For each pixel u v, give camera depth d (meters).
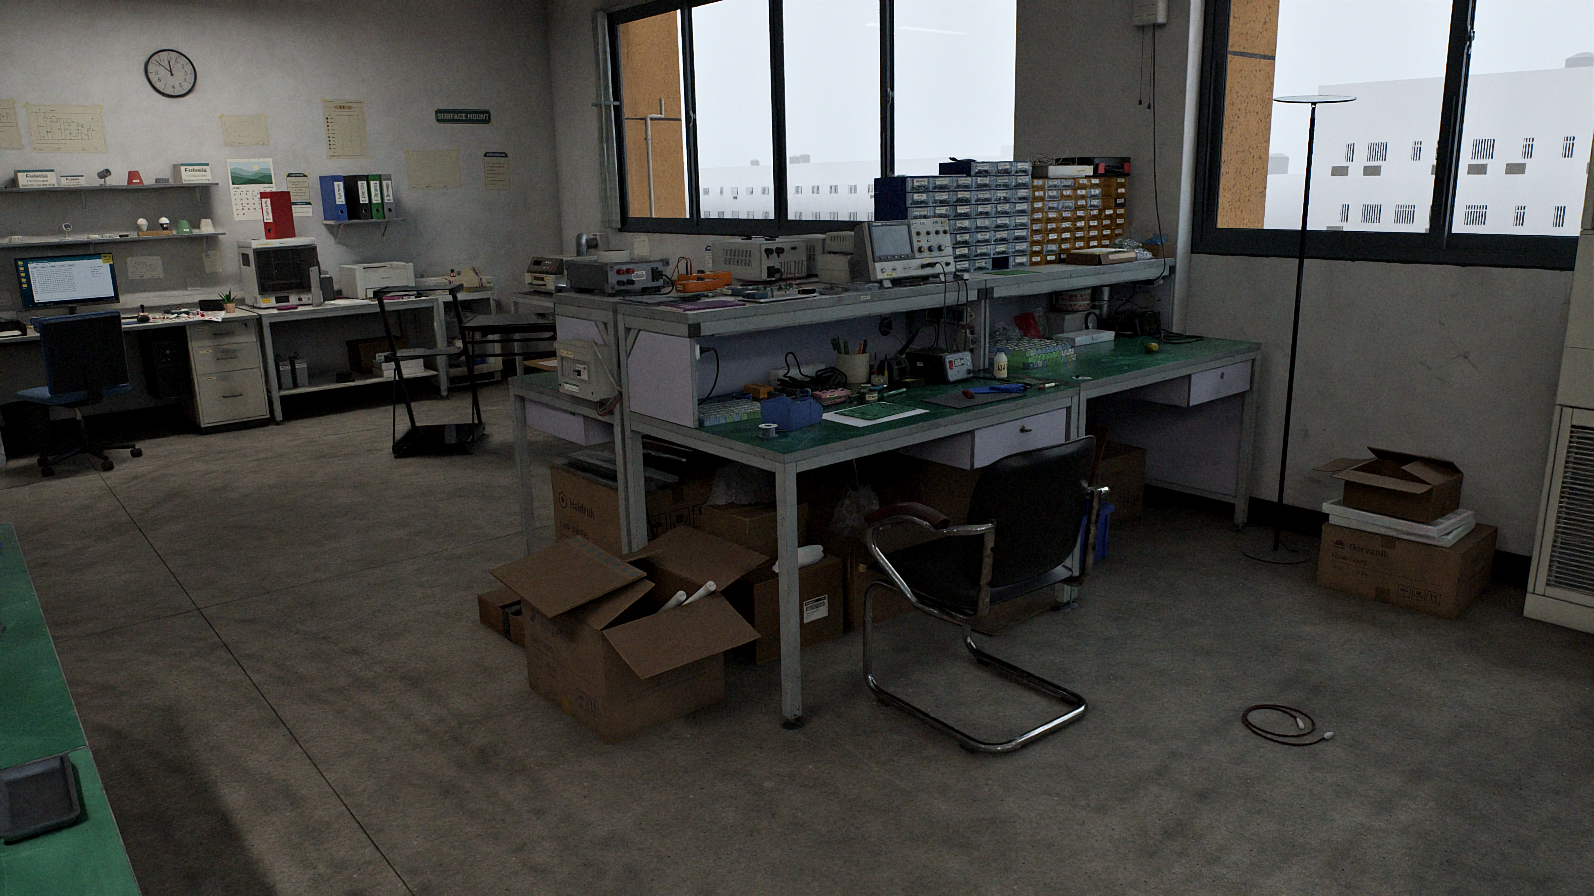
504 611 3.605
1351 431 4.240
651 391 3.242
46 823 1.207
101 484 5.731
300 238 7.248
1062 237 4.374
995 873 2.338
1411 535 3.648
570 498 3.922
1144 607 3.757
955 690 3.186
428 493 5.406
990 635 3.551
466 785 2.738
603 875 2.365
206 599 4.045
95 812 1.256
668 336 3.116
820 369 3.769
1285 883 2.270
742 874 2.358
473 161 8.405
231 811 2.637
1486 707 2.983
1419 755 2.750
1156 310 4.652
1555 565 3.486
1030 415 3.424
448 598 4.004
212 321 6.732
